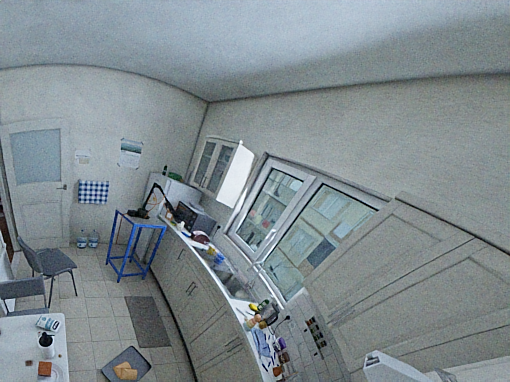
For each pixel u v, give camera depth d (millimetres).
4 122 821
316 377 485
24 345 1016
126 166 1490
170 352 1839
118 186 1795
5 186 1606
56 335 1047
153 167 1435
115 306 2107
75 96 589
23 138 1022
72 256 2561
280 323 858
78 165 1517
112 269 2432
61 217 2148
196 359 1588
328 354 378
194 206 1340
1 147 1089
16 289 1232
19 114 757
